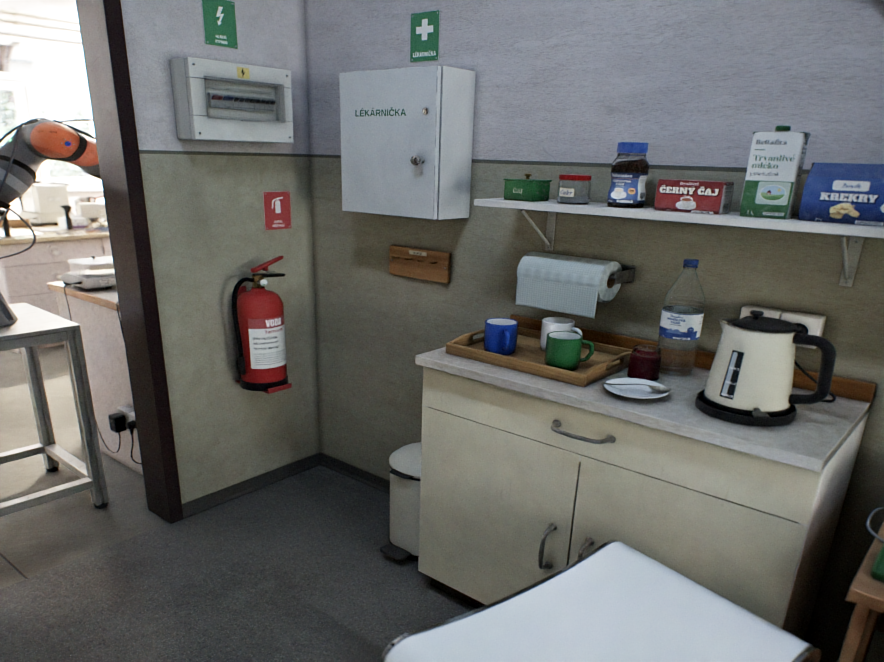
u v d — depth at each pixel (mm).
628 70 1576
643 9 1520
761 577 1294
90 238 4300
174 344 2123
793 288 1476
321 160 2289
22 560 2051
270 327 2173
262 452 2502
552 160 1756
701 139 1515
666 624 1119
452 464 1738
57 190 4572
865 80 1301
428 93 1759
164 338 2093
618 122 1622
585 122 1674
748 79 1426
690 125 1522
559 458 1520
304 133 2281
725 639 1080
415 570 2053
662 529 1402
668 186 1449
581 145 1696
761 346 1255
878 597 950
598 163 1680
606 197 1690
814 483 1188
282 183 2267
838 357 1456
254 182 2187
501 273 1948
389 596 1930
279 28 2113
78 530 2219
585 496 1503
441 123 1783
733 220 1324
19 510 2154
